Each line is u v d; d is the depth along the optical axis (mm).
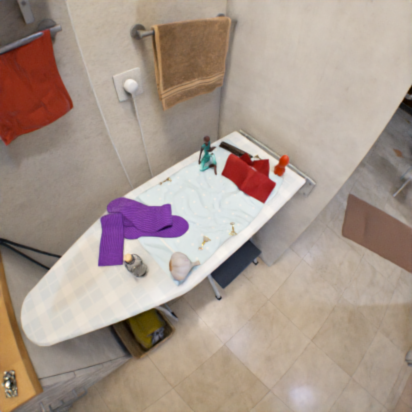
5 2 206
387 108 375
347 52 377
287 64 522
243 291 1238
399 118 2864
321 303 1172
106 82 477
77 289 407
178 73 538
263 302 1193
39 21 273
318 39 411
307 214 801
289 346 1021
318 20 379
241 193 587
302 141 640
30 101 314
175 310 1156
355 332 1032
